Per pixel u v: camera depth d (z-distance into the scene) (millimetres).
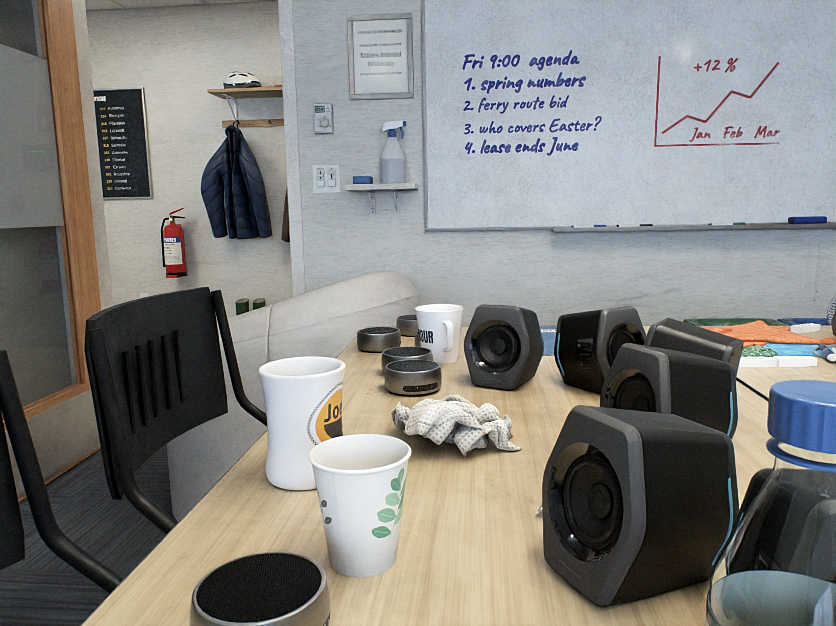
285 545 551
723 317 2631
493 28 2528
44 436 2460
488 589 482
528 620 445
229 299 4979
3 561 786
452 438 765
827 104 2460
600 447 463
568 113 2551
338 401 670
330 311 1877
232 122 4751
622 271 2639
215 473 1929
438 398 969
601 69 2514
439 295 2724
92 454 2804
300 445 651
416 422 732
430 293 2726
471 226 2653
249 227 4762
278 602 408
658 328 825
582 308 2678
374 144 2652
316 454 523
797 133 2485
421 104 2610
